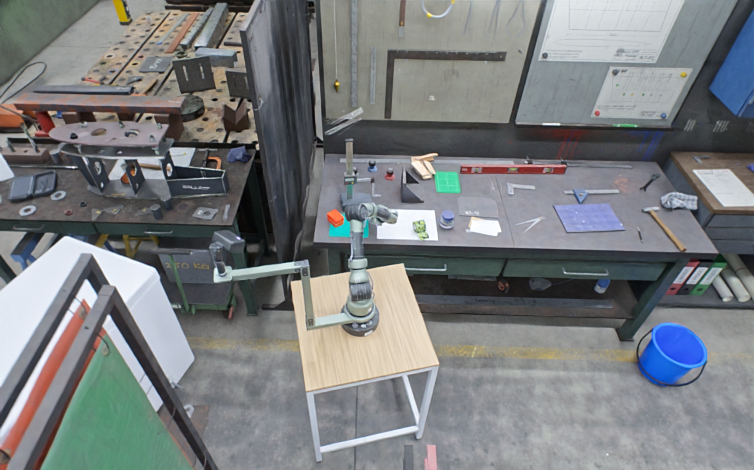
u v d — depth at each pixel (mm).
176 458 1286
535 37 2364
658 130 2628
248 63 1873
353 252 1891
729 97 2367
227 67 3700
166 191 2541
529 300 2835
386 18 2275
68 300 897
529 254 2399
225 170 2693
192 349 2821
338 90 2546
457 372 2732
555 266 2453
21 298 2074
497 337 2902
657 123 2649
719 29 2283
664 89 2505
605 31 2303
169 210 2449
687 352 2675
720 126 2686
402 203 2507
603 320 2999
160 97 2877
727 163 2707
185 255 2715
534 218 2435
